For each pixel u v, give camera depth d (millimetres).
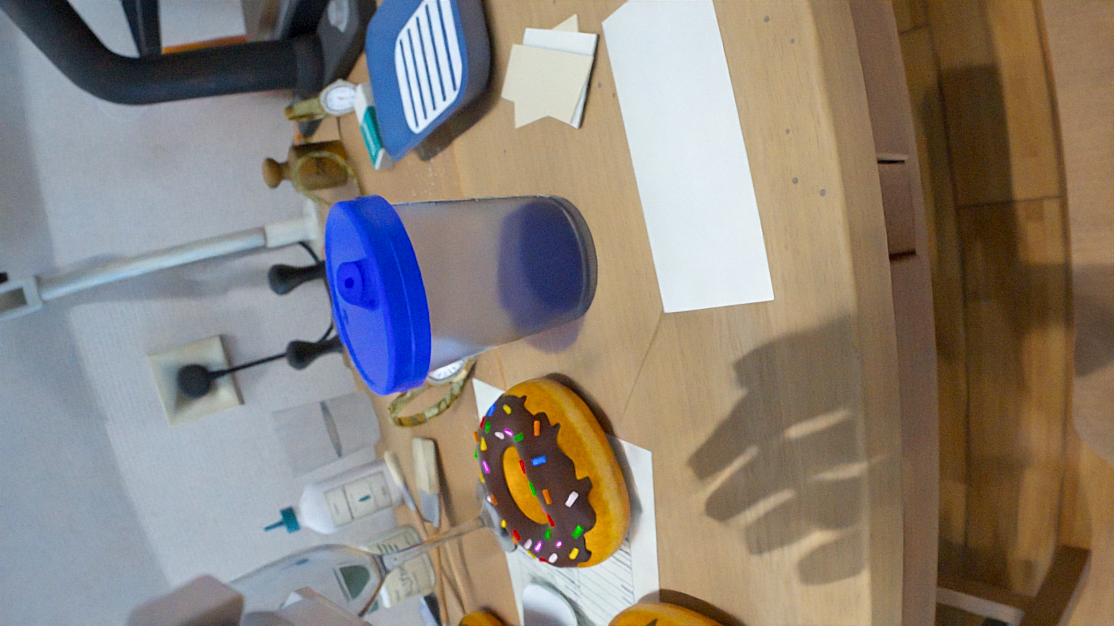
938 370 872
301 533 654
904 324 240
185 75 329
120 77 303
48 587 482
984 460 852
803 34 135
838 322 159
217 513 592
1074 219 325
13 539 458
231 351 584
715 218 179
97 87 299
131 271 474
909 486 260
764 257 171
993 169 700
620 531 258
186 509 571
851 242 150
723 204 175
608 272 232
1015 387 778
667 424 234
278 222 553
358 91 350
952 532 934
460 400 402
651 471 252
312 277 515
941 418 893
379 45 300
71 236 465
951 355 846
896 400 176
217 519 593
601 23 187
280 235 554
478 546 475
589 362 263
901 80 233
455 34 247
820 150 144
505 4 224
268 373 612
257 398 608
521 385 270
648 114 185
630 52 181
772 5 137
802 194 154
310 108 376
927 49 703
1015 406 787
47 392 470
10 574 457
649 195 199
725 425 209
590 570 328
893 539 186
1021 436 792
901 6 703
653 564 274
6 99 398
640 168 197
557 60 205
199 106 521
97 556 514
